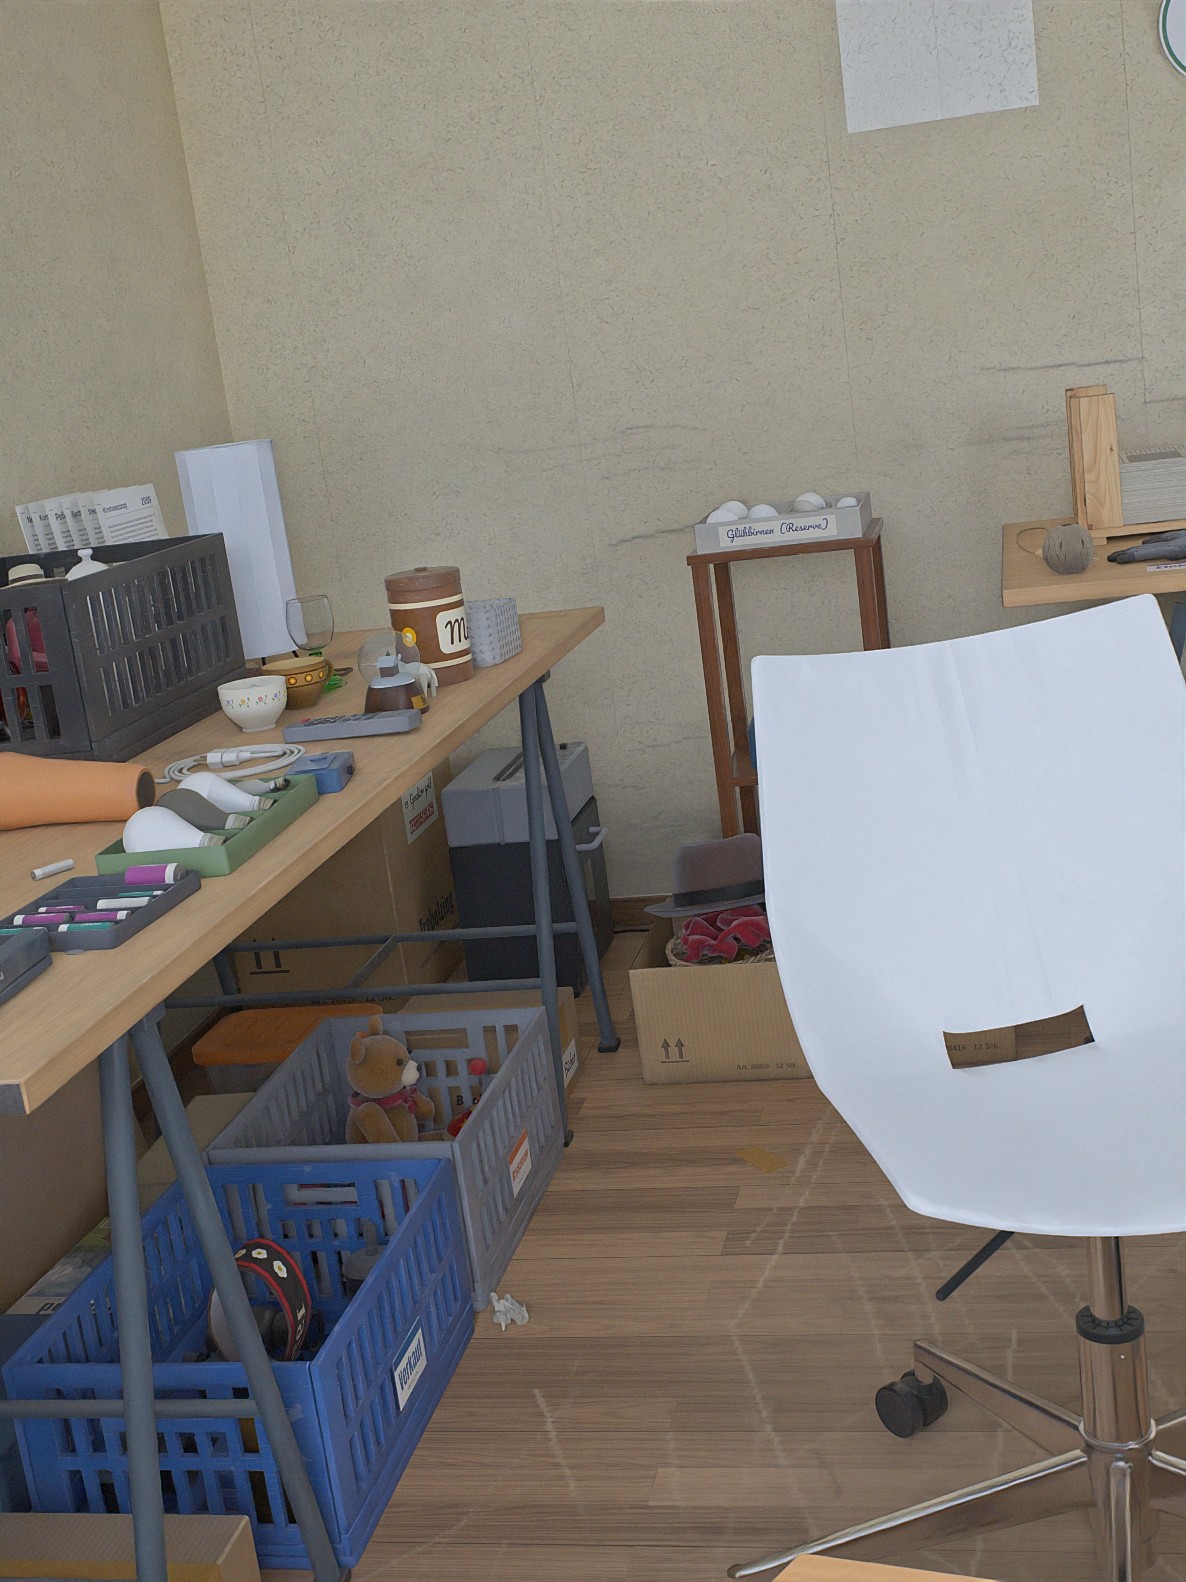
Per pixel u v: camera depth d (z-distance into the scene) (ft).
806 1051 5.286
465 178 12.004
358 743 7.585
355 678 9.164
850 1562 2.982
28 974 4.969
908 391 11.792
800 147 11.557
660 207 11.811
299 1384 6.307
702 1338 7.633
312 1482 6.395
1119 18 11.029
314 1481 6.393
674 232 11.832
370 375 12.446
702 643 10.963
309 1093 9.354
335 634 10.762
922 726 5.947
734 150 11.638
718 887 10.320
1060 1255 7.908
